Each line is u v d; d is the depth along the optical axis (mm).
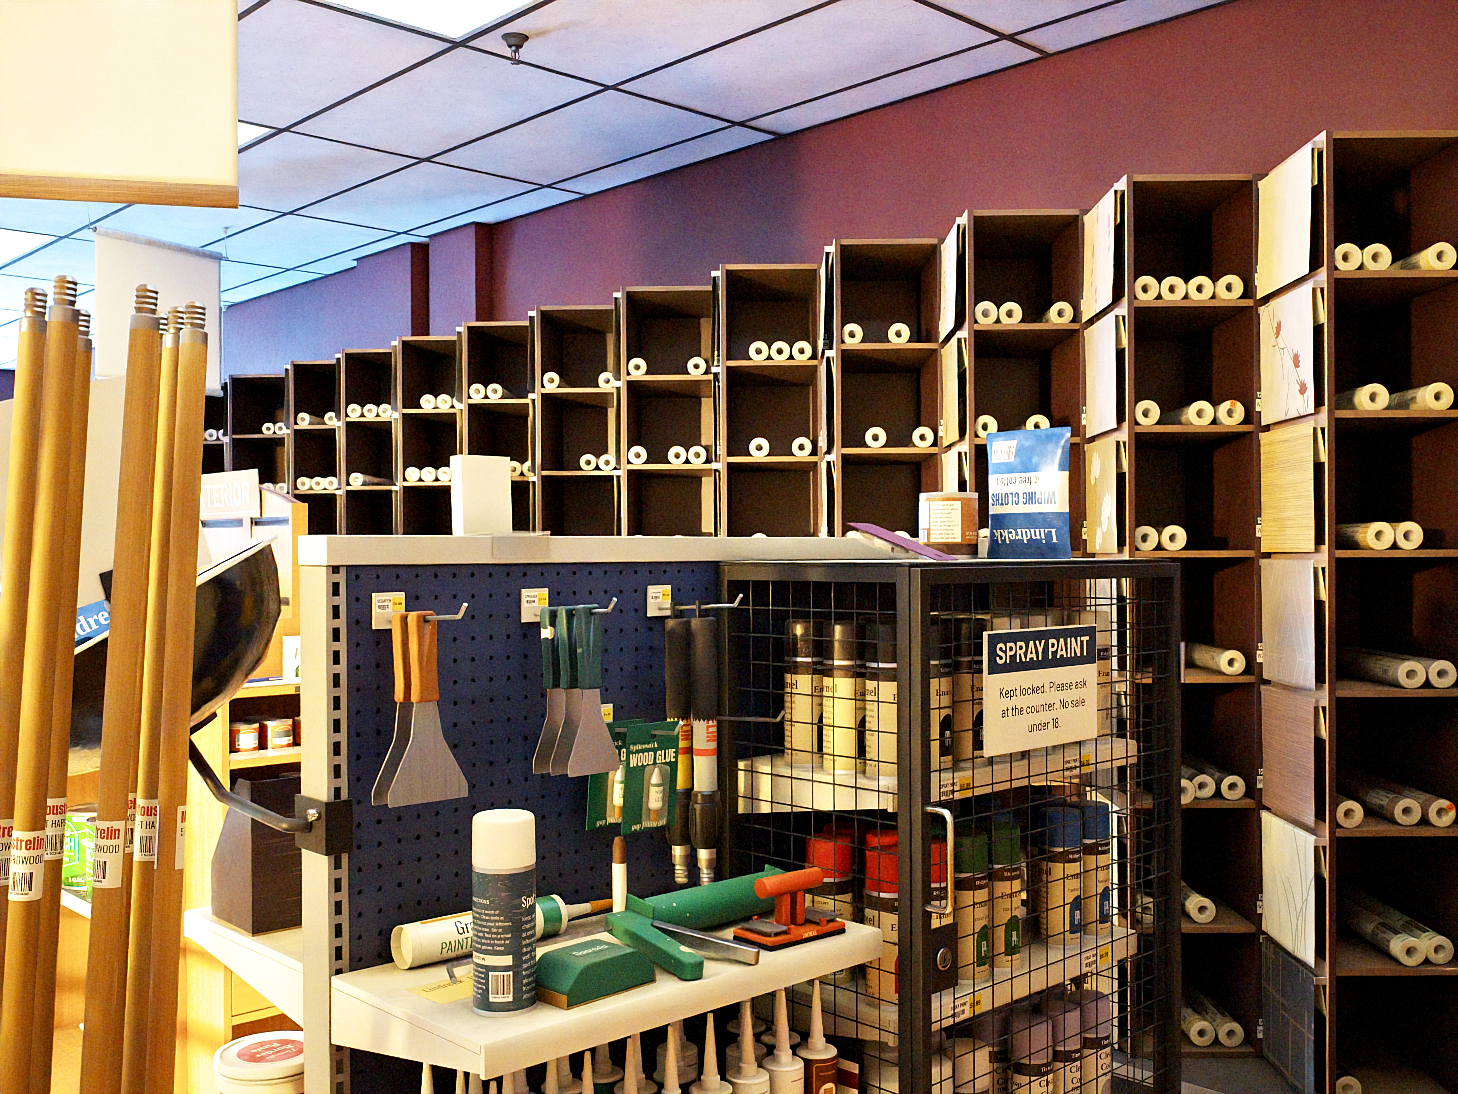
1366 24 3824
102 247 6303
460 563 1667
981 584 2373
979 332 3809
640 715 1863
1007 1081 2046
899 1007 1722
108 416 1497
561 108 5070
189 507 1239
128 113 2914
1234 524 3555
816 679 1901
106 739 1158
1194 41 4192
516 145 5534
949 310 3883
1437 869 3202
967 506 2050
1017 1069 2020
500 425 6104
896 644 1793
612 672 1830
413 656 1536
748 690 2001
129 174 2915
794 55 4544
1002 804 4329
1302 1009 3141
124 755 1162
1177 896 2122
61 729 1269
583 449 5749
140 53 2919
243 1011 3068
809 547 2085
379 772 1595
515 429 6103
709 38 4391
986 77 4743
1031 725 1857
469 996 1477
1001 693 1811
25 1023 1113
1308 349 3092
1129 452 3414
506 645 1715
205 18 2949
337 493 6258
